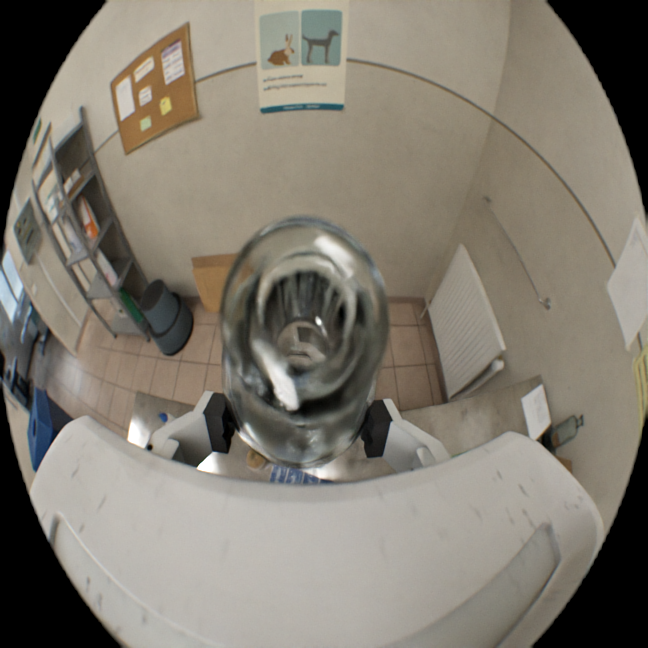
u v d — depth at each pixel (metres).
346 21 0.490
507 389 0.515
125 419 1.113
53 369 0.981
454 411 0.492
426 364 1.550
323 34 0.538
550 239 0.476
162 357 1.438
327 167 1.017
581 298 0.325
